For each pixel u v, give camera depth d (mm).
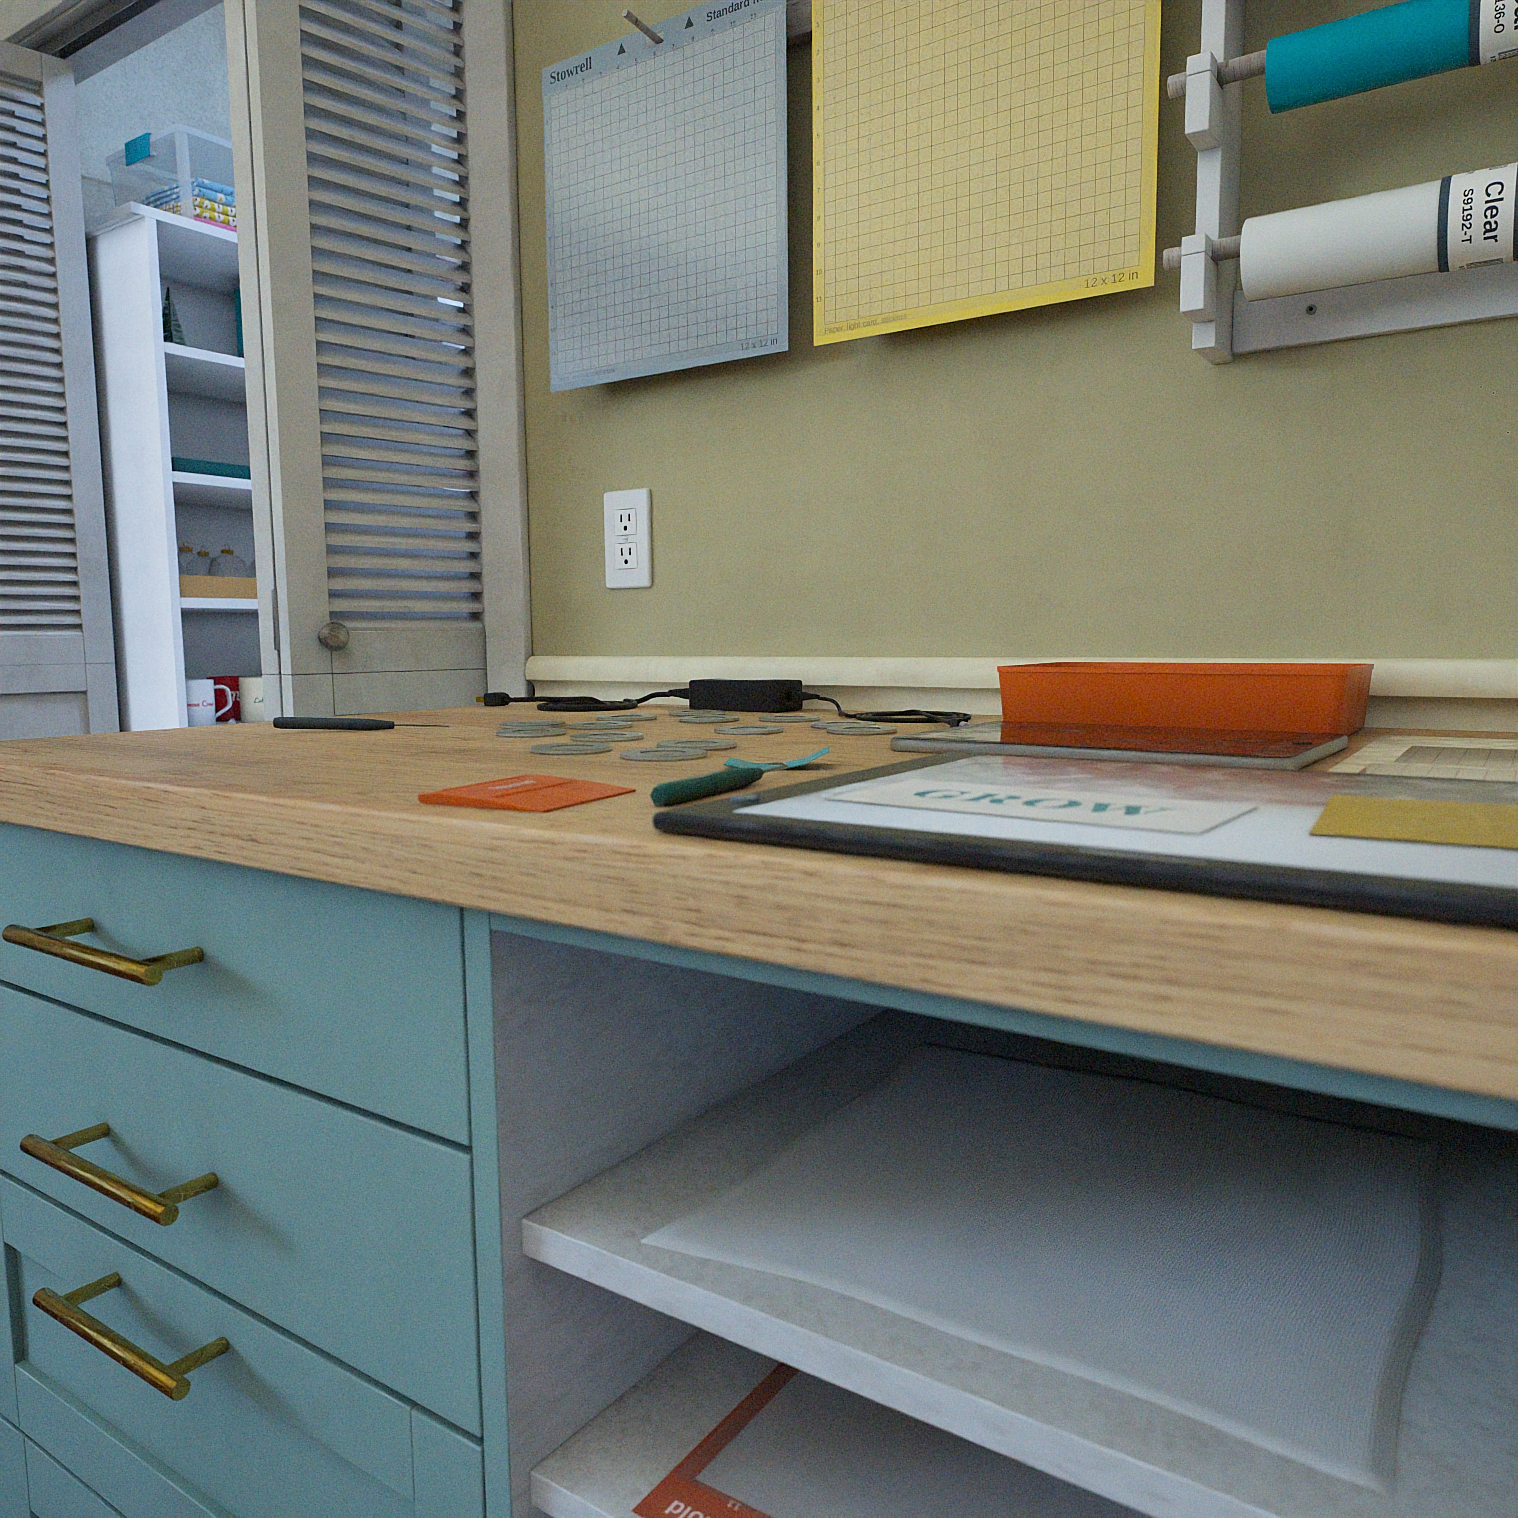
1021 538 1078
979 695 1102
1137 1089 694
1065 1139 627
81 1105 771
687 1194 570
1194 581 994
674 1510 535
